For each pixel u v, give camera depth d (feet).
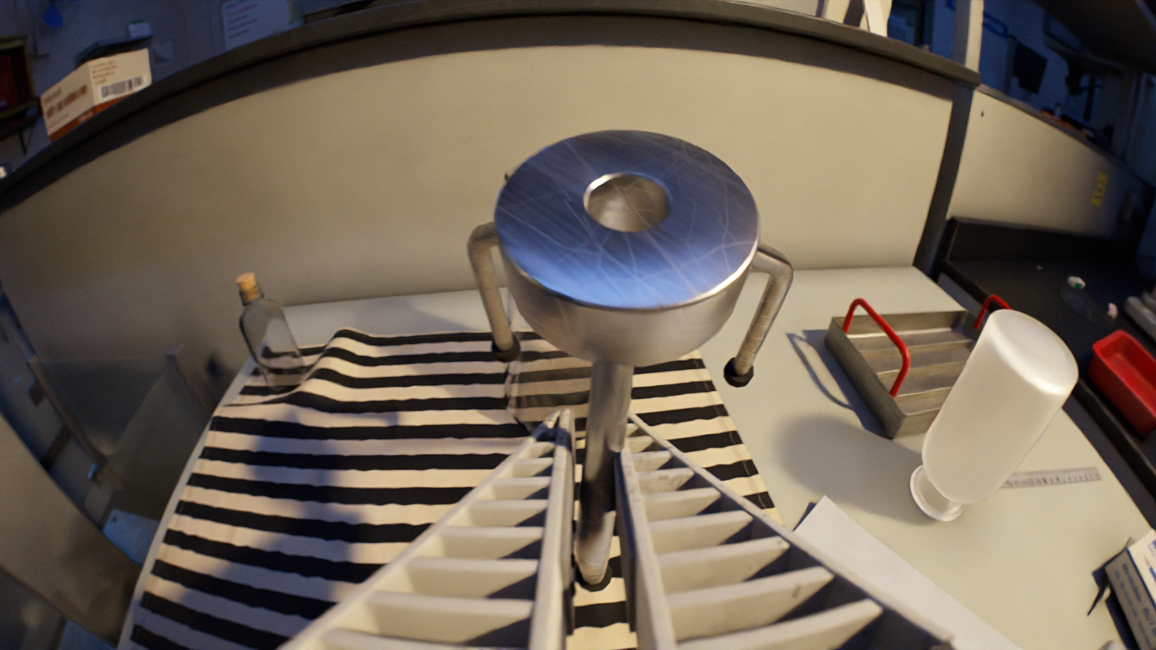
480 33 1.046
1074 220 1.645
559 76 1.144
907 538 0.672
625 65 1.143
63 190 0.923
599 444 0.276
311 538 0.703
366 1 0.916
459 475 0.862
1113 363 0.886
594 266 0.244
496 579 0.166
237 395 1.021
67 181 0.913
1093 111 6.569
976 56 1.206
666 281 0.237
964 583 0.551
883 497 0.764
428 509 0.789
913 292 1.462
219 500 0.733
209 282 1.317
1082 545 0.490
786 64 1.165
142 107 0.848
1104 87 2.058
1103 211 1.635
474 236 0.440
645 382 1.095
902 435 0.881
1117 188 1.531
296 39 0.859
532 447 0.296
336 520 0.746
